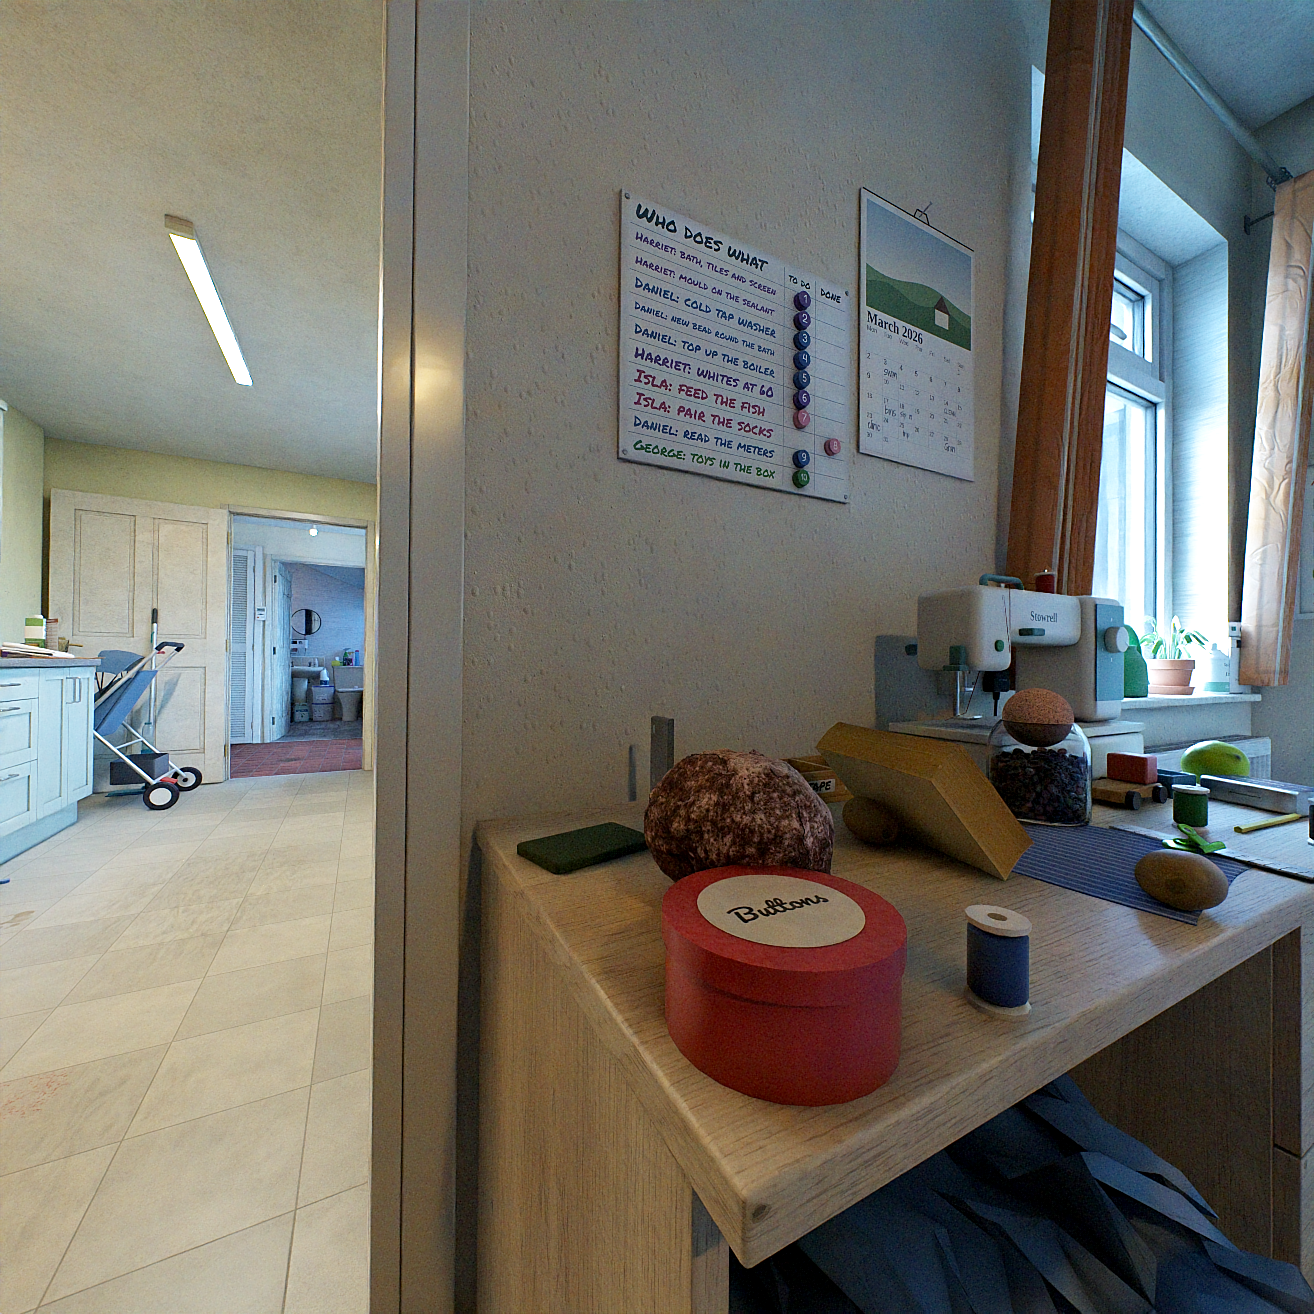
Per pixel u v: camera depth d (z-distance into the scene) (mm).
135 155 1632
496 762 629
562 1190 350
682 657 743
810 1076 214
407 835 572
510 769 636
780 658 822
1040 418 1001
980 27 1054
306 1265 832
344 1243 864
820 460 850
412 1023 573
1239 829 577
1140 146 1352
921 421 963
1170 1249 353
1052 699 609
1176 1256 351
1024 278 1120
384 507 562
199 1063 1247
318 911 2008
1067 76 976
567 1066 344
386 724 562
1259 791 674
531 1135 414
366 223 1878
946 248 996
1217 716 1556
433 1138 582
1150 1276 321
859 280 897
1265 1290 351
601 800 688
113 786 3772
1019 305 1111
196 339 2568
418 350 577
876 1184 205
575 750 672
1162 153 1407
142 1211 912
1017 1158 434
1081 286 984
